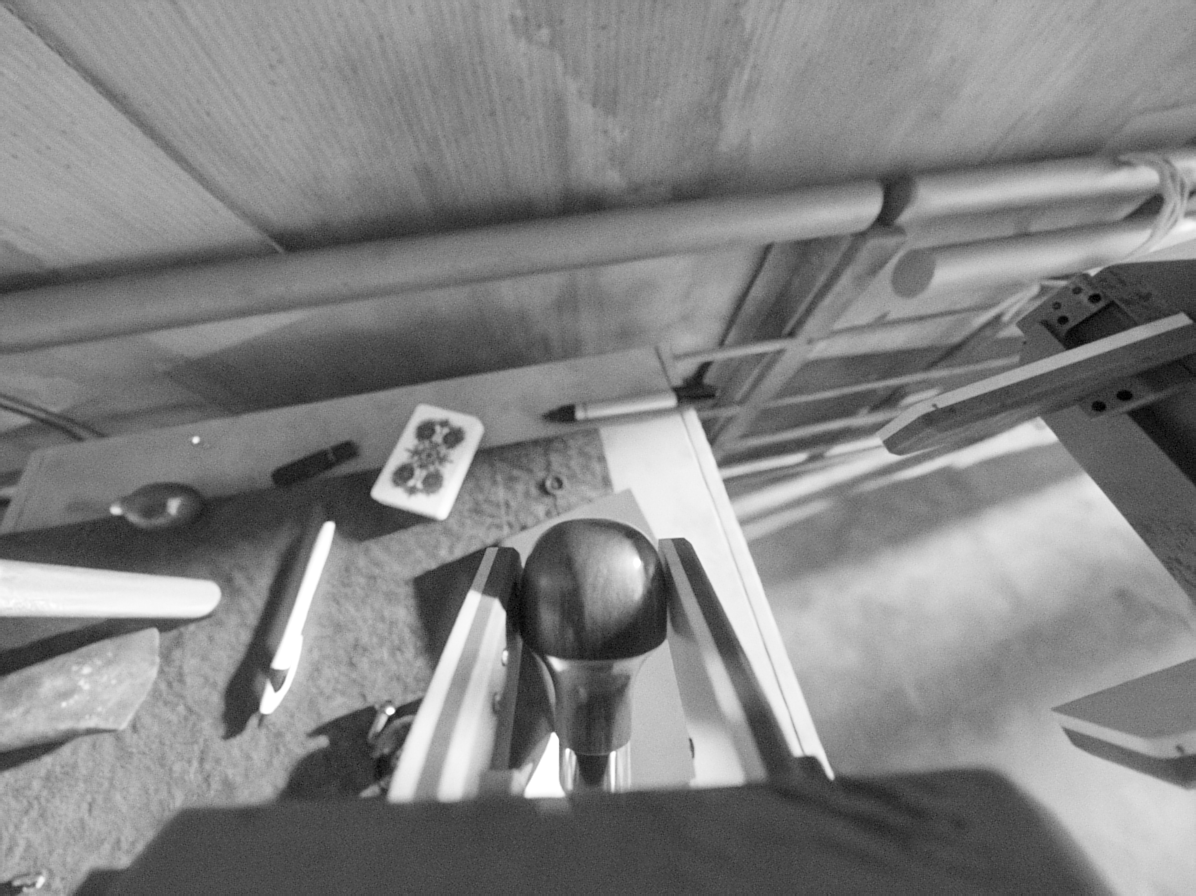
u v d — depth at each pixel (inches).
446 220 12.70
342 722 9.40
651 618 3.21
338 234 12.34
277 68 8.67
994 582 45.83
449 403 13.55
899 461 52.54
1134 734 2.65
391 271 11.35
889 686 41.13
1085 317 4.03
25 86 7.81
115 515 11.71
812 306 17.37
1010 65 11.83
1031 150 14.85
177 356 14.87
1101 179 13.83
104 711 8.59
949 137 13.68
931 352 31.33
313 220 11.80
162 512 10.25
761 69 10.68
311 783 8.89
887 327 19.48
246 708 9.49
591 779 3.22
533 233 11.62
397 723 8.88
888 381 26.05
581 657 3.00
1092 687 41.16
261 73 8.68
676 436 13.09
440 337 17.43
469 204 12.39
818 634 43.26
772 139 12.52
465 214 12.65
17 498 11.89
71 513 11.71
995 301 25.37
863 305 22.18
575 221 11.78
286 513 11.62
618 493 11.14
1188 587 3.82
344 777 8.94
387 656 10.03
